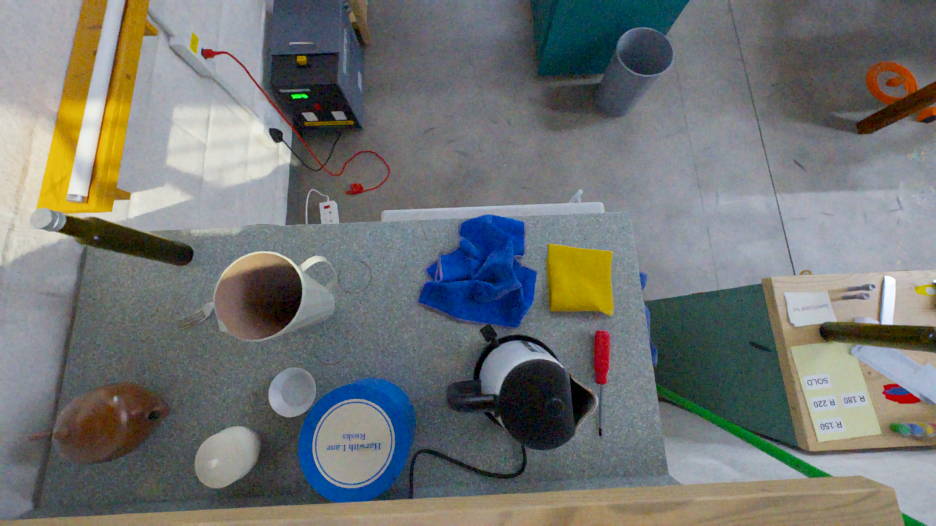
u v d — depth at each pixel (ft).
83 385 2.121
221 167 3.732
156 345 2.172
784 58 6.106
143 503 1.972
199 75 3.474
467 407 1.472
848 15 6.304
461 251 2.302
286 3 4.657
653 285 5.256
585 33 5.164
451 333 2.199
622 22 5.003
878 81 6.021
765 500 0.691
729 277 5.289
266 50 4.708
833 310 2.573
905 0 6.382
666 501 0.691
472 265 2.208
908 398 2.448
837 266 5.335
